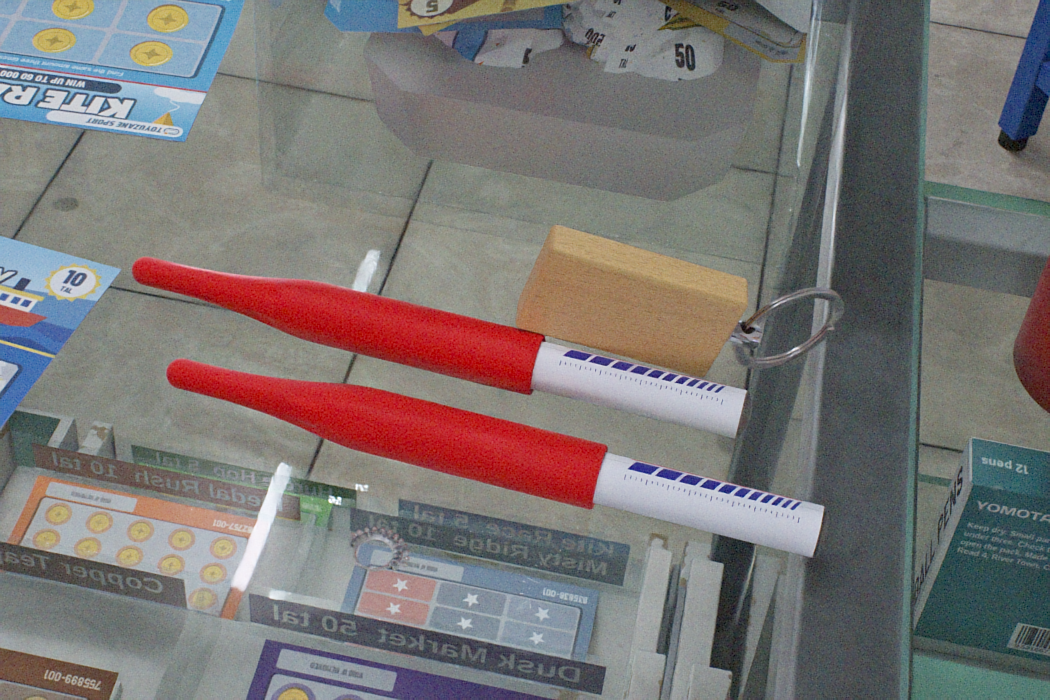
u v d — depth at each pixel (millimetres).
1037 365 571
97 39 499
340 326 403
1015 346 590
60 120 469
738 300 390
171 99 480
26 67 486
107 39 499
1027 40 1945
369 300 405
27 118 469
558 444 375
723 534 373
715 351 402
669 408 394
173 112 476
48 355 403
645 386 395
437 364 402
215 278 411
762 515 368
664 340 400
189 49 499
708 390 394
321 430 383
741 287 393
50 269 425
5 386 394
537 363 398
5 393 392
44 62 488
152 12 510
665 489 371
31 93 477
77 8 509
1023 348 580
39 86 480
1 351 402
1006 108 2010
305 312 404
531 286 393
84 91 480
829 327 417
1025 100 1974
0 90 477
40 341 406
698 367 407
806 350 421
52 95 477
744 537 371
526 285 400
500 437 376
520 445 375
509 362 397
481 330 400
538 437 376
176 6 512
